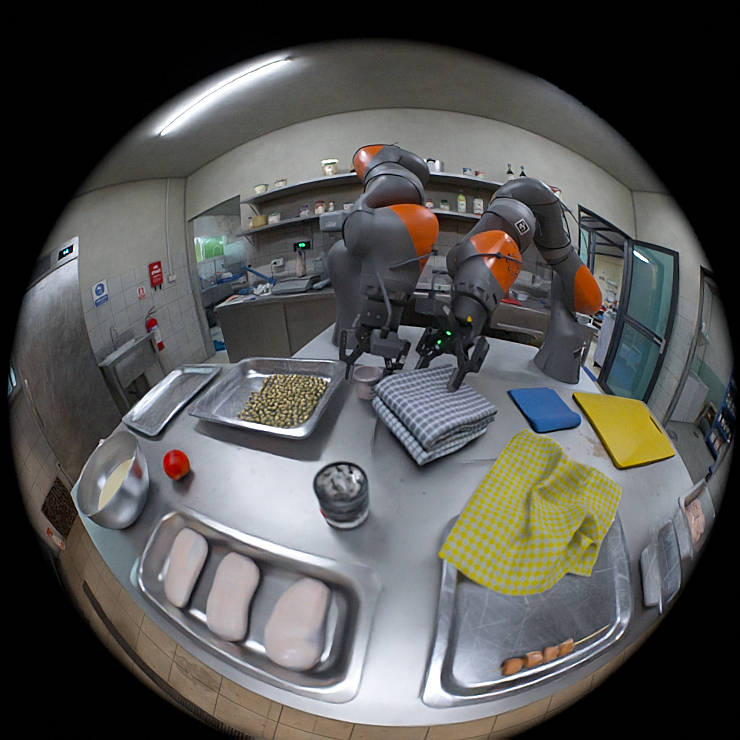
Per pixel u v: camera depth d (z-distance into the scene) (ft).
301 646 0.454
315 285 5.263
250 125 2.640
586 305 1.815
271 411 1.570
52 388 1.189
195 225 10.669
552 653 0.269
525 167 3.359
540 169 3.183
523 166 3.361
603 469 0.990
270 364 1.998
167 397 1.798
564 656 0.236
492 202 1.380
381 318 1.348
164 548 0.655
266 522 0.934
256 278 7.137
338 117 3.255
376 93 2.053
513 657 0.352
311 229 5.978
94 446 2.518
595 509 0.738
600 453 1.099
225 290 14.073
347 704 0.272
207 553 0.745
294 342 6.054
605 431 1.205
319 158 4.391
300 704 0.243
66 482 1.942
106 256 2.694
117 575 0.411
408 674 0.392
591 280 1.602
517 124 2.133
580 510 0.701
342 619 0.594
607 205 2.748
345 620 0.588
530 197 1.240
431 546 0.847
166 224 4.728
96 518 0.452
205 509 0.940
